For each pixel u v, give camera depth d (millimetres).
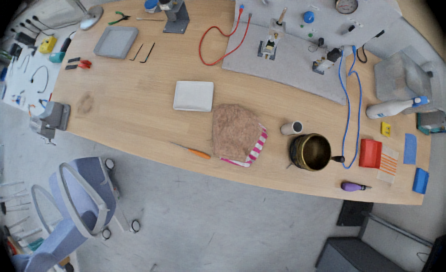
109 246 1336
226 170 471
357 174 466
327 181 466
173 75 483
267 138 473
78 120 481
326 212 1339
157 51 488
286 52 472
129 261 1328
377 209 1184
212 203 1354
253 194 1354
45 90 594
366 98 477
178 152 474
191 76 483
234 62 471
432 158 665
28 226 1338
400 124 471
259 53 456
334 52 350
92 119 481
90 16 479
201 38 482
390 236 895
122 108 481
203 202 1355
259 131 438
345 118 474
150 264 1328
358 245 1103
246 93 479
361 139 466
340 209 1337
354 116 474
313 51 468
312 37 446
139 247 1337
